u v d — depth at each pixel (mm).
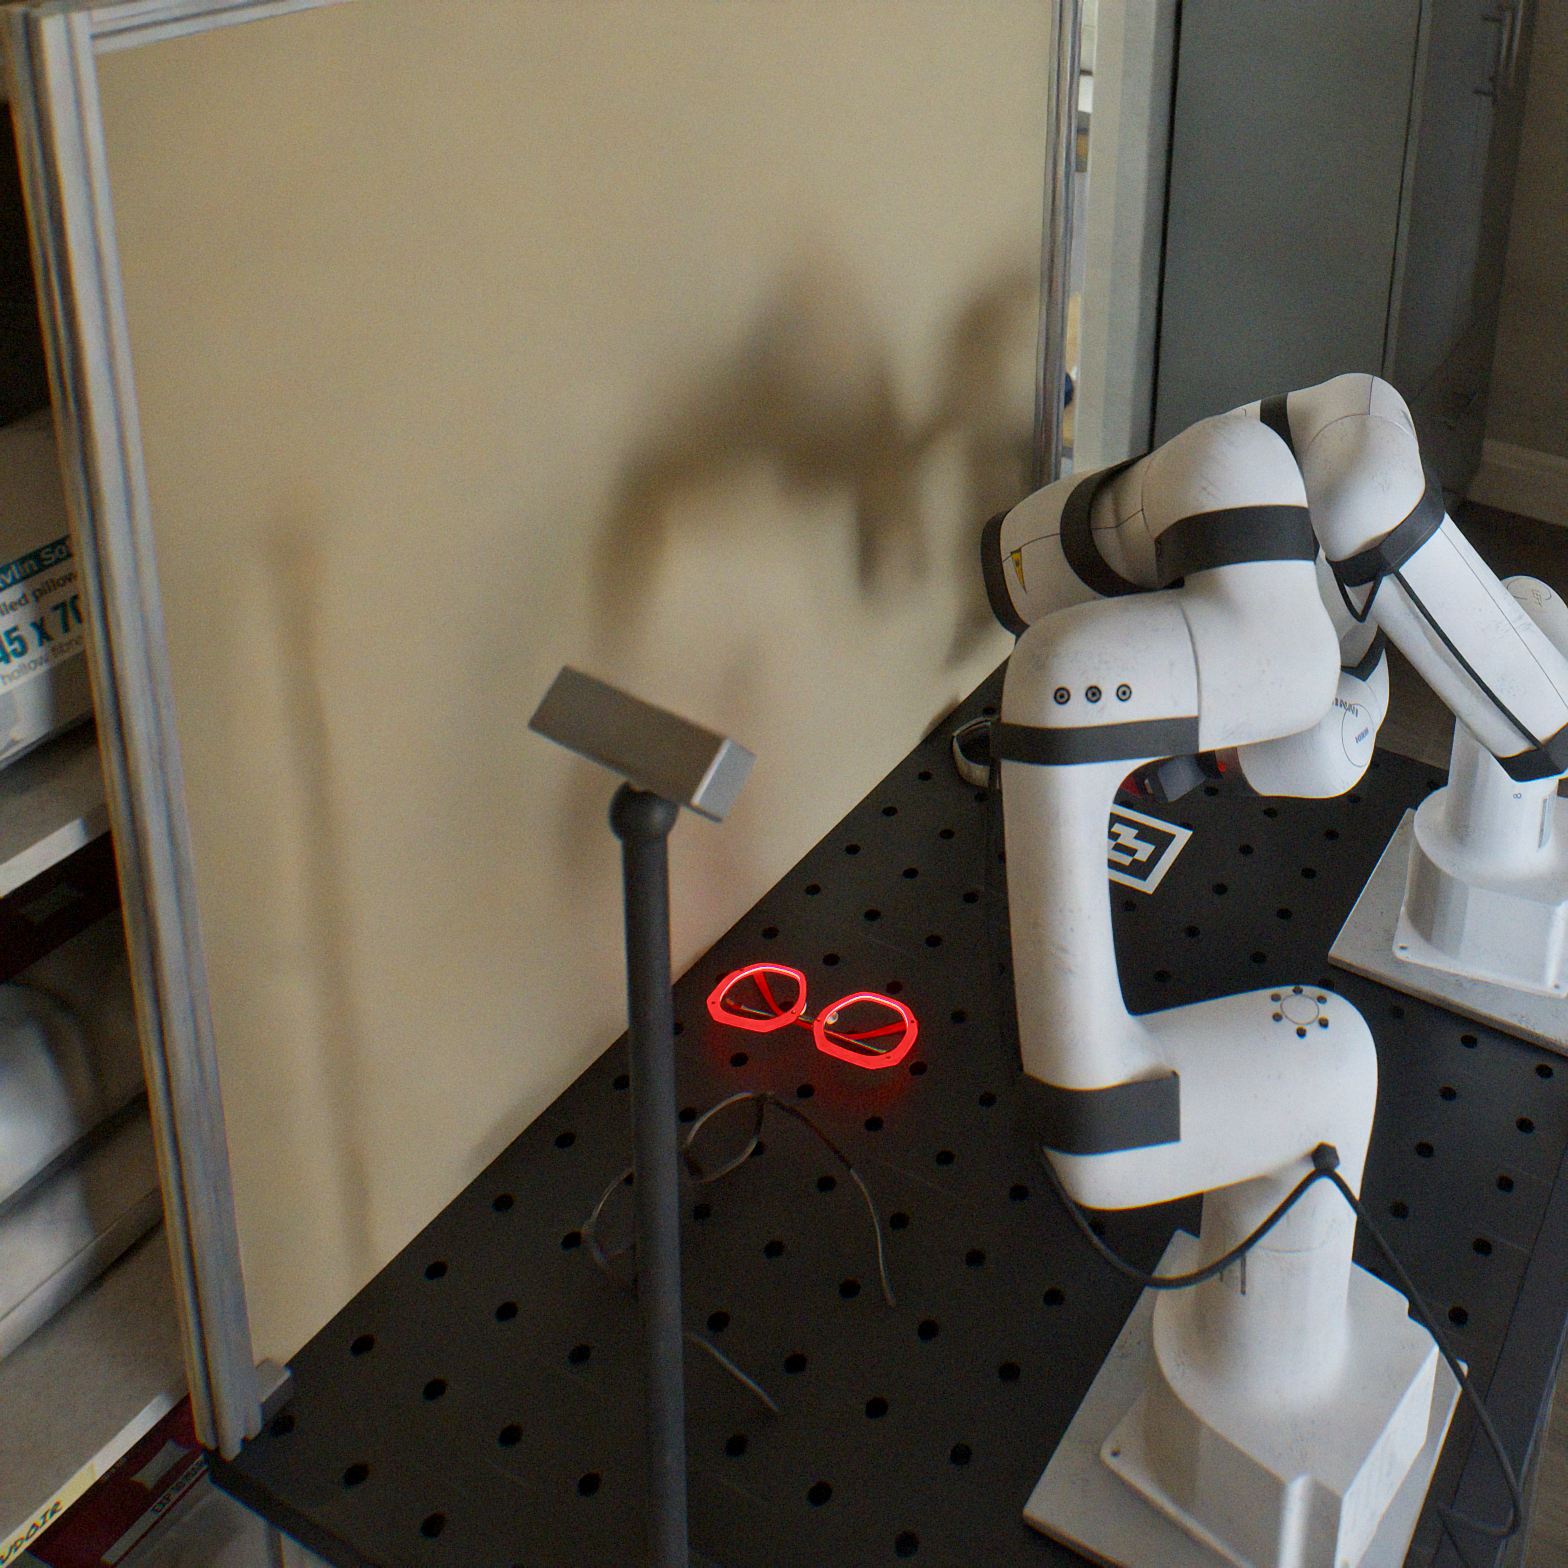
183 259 789
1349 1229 894
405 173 894
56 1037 948
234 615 849
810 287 1240
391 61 874
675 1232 780
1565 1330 1080
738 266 1160
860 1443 952
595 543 1080
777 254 1197
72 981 975
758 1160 1114
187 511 815
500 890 1059
